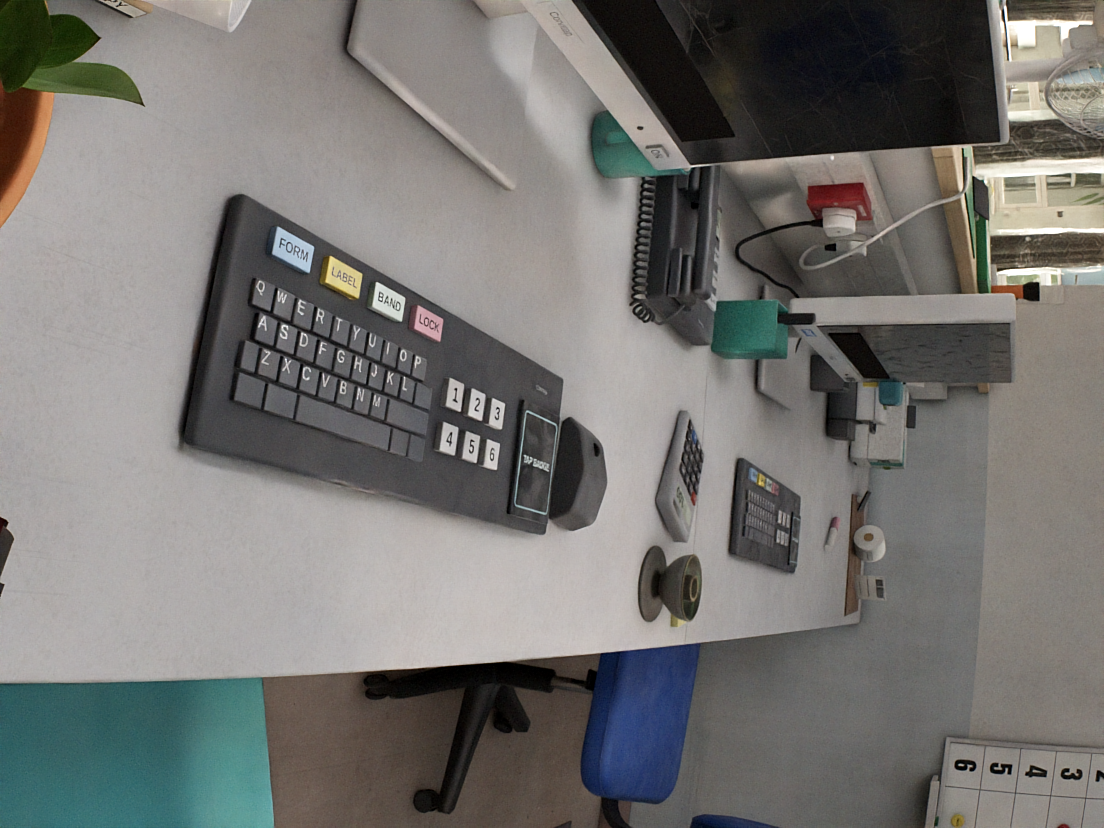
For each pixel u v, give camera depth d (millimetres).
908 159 1322
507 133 834
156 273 526
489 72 808
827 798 2598
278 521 609
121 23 501
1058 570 2421
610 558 1065
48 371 465
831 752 2627
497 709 2369
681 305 1139
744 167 1437
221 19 391
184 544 541
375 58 671
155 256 525
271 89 604
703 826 1591
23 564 450
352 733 1872
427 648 753
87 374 486
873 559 2480
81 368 483
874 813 2518
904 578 2642
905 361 1607
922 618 2588
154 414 524
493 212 845
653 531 1180
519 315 884
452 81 758
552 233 943
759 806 2692
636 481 1130
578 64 775
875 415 2088
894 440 2356
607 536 1057
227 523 571
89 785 742
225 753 879
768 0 647
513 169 842
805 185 1360
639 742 1794
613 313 1072
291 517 620
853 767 2583
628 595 1112
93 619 485
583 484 923
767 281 1675
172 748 821
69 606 473
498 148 820
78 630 477
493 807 2353
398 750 2005
